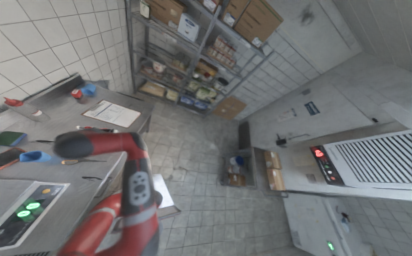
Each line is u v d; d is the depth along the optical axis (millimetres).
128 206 304
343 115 1256
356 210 2000
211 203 1706
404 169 721
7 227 451
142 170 351
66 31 685
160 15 1155
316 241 1778
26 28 535
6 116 588
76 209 586
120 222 459
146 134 1756
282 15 1215
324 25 1256
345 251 1525
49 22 598
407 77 1044
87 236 339
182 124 2189
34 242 489
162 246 1228
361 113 1143
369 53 1368
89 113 829
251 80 1988
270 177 1435
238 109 2680
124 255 265
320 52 1499
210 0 918
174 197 1513
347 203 2114
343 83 1450
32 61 608
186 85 2229
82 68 895
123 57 1300
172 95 2057
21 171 564
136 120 976
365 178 830
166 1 1059
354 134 1172
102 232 380
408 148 738
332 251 1611
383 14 780
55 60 702
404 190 817
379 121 1069
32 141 627
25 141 619
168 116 2125
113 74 1278
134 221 296
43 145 643
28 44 565
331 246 1635
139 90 2105
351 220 1873
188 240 1359
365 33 1109
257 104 2546
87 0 710
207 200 1699
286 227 2150
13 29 502
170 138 1918
